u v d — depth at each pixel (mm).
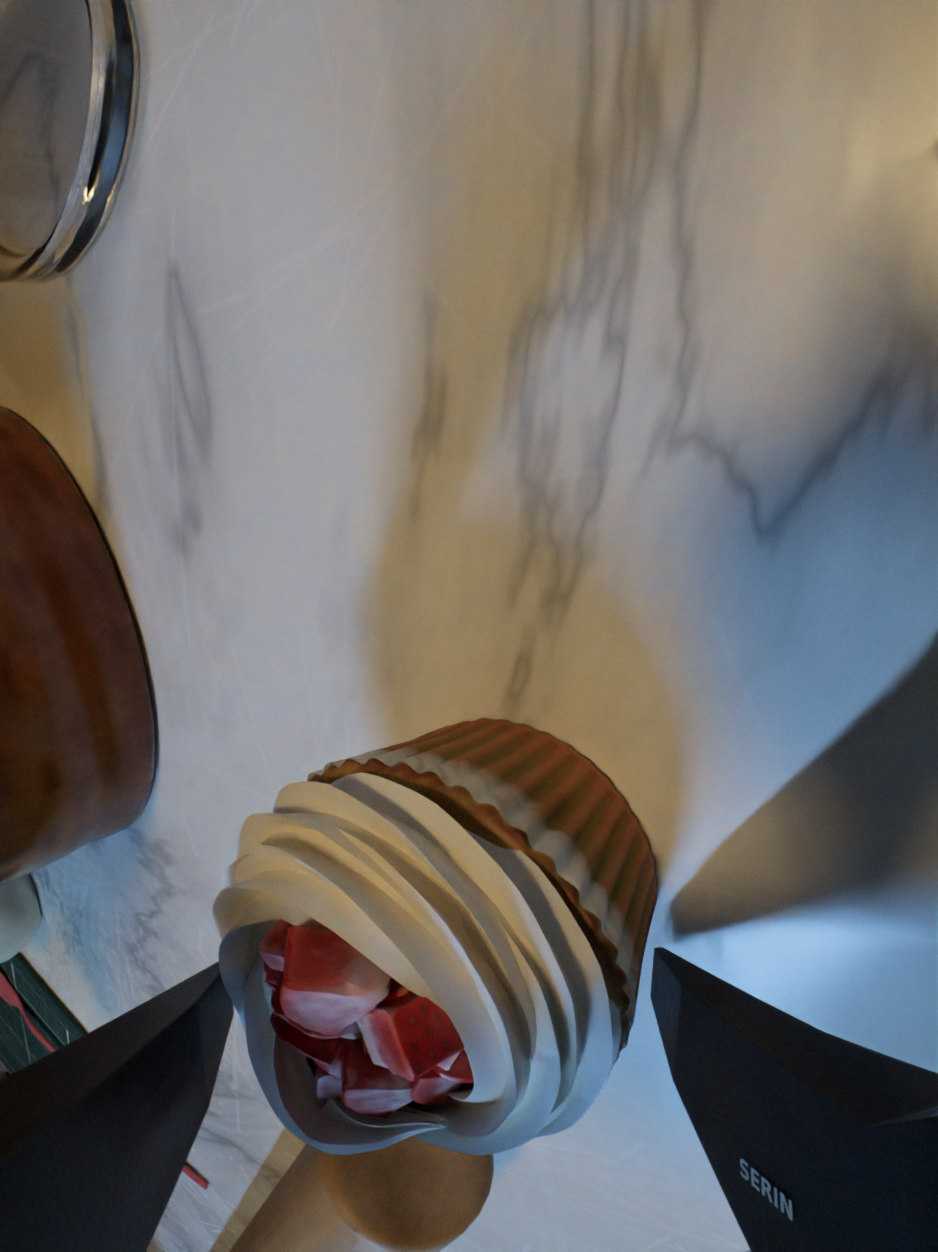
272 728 139
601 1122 134
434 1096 82
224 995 87
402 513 113
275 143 106
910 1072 67
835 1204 59
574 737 110
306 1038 79
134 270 125
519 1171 153
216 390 123
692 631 99
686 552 96
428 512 111
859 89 74
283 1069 82
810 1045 75
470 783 87
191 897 175
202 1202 283
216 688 144
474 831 83
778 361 86
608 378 94
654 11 80
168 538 138
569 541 102
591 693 107
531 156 91
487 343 100
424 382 105
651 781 107
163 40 110
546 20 85
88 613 139
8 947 220
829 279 81
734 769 101
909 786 92
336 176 103
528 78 88
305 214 106
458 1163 132
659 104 83
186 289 120
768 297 84
